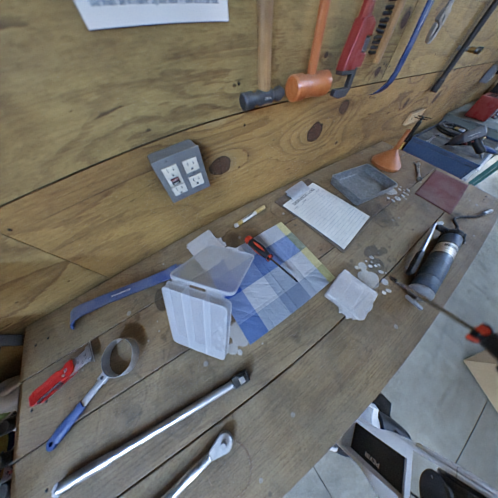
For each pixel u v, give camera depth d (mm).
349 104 488
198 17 192
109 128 233
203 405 292
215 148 367
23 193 222
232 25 218
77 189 264
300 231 519
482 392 873
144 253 482
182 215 465
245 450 264
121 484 241
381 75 463
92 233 339
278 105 366
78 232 318
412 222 519
